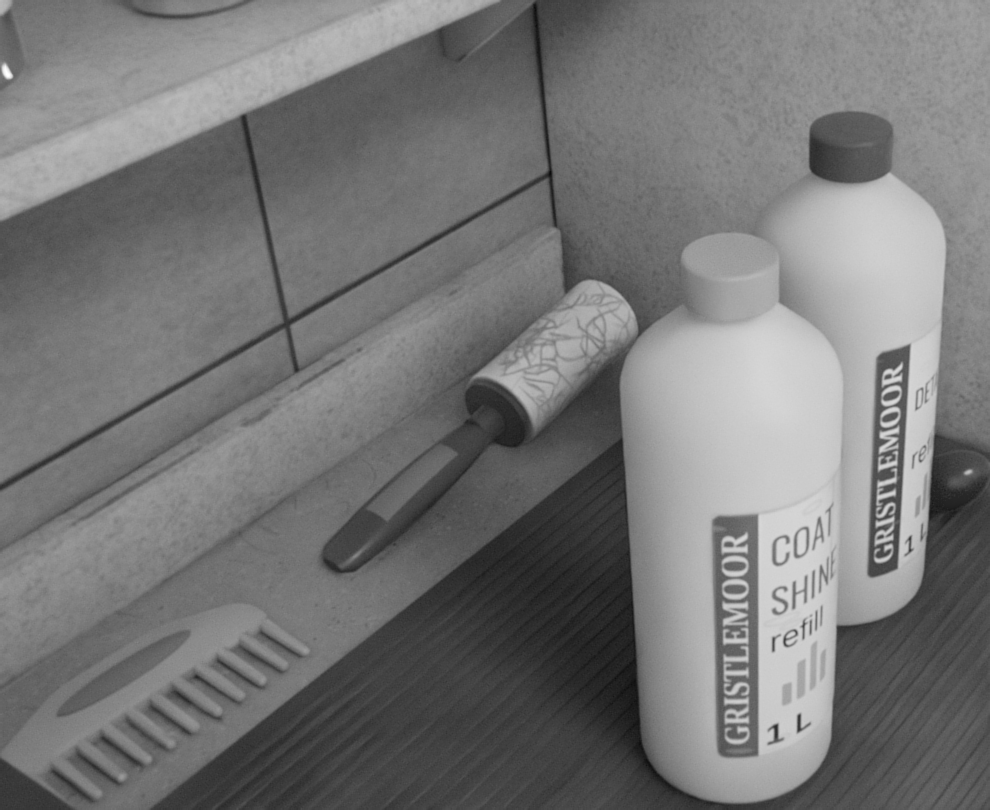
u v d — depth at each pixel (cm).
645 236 94.7
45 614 73.3
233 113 56.7
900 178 81.7
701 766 63.6
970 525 80.0
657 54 87.3
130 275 73.6
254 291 80.3
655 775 66.5
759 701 61.2
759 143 86.1
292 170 80.0
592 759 67.3
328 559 78.5
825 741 65.8
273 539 81.6
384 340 86.9
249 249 79.2
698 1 83.9
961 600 75.2
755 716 61.7
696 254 54.7
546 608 75.8
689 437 54.4
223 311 79.0
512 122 93.1
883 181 64.2
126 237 72.8
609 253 97.3
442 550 80.3
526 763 67.3
